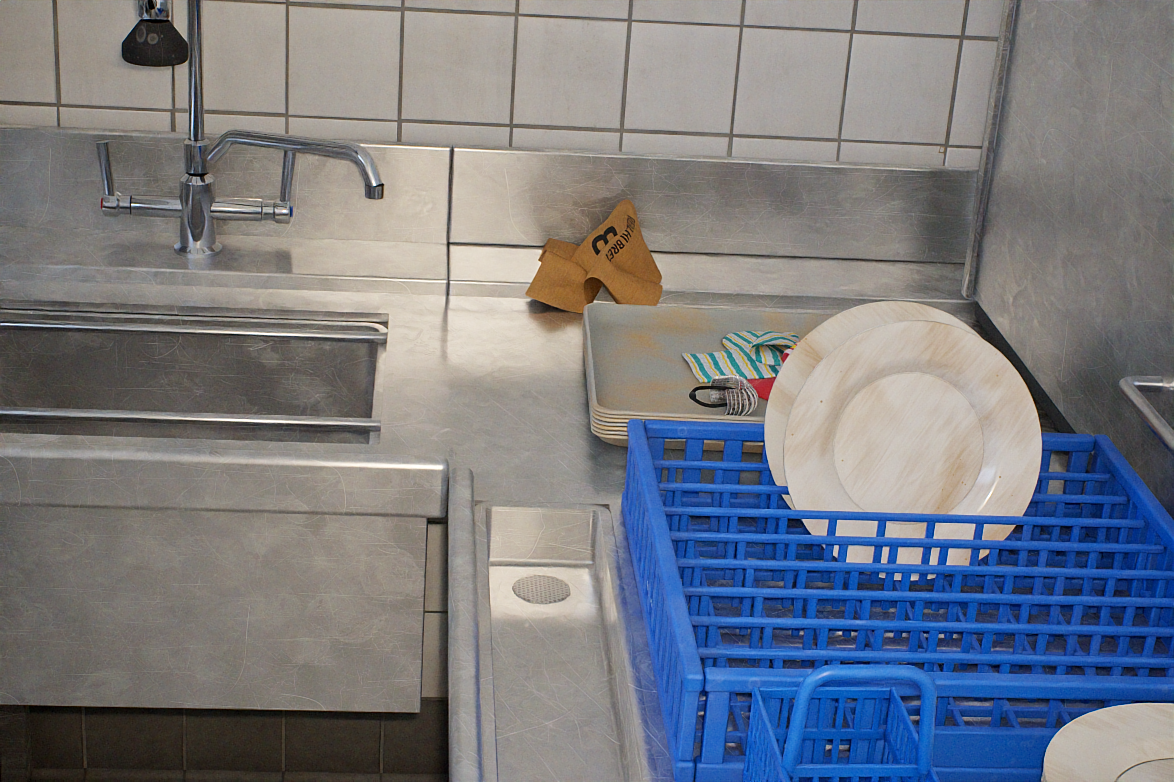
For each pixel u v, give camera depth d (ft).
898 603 5.614
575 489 6.549
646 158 8.617
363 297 8.186
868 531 5.990
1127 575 5.620
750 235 8.789
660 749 5.090
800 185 8.713
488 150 8.556
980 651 5.609
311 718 9.706
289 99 8.482
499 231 8.703
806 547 6.252
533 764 5.359
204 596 6.752
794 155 8.732
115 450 6.436
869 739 4.932
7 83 8.372
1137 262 6.515
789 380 6.072
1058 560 6.209
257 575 6.733
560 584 6.337
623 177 8.643
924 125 8.719
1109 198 6.802
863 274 8.680
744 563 5.523
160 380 8.032
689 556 5.695
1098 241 6.897
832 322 6.059
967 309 8.457
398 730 9.766
